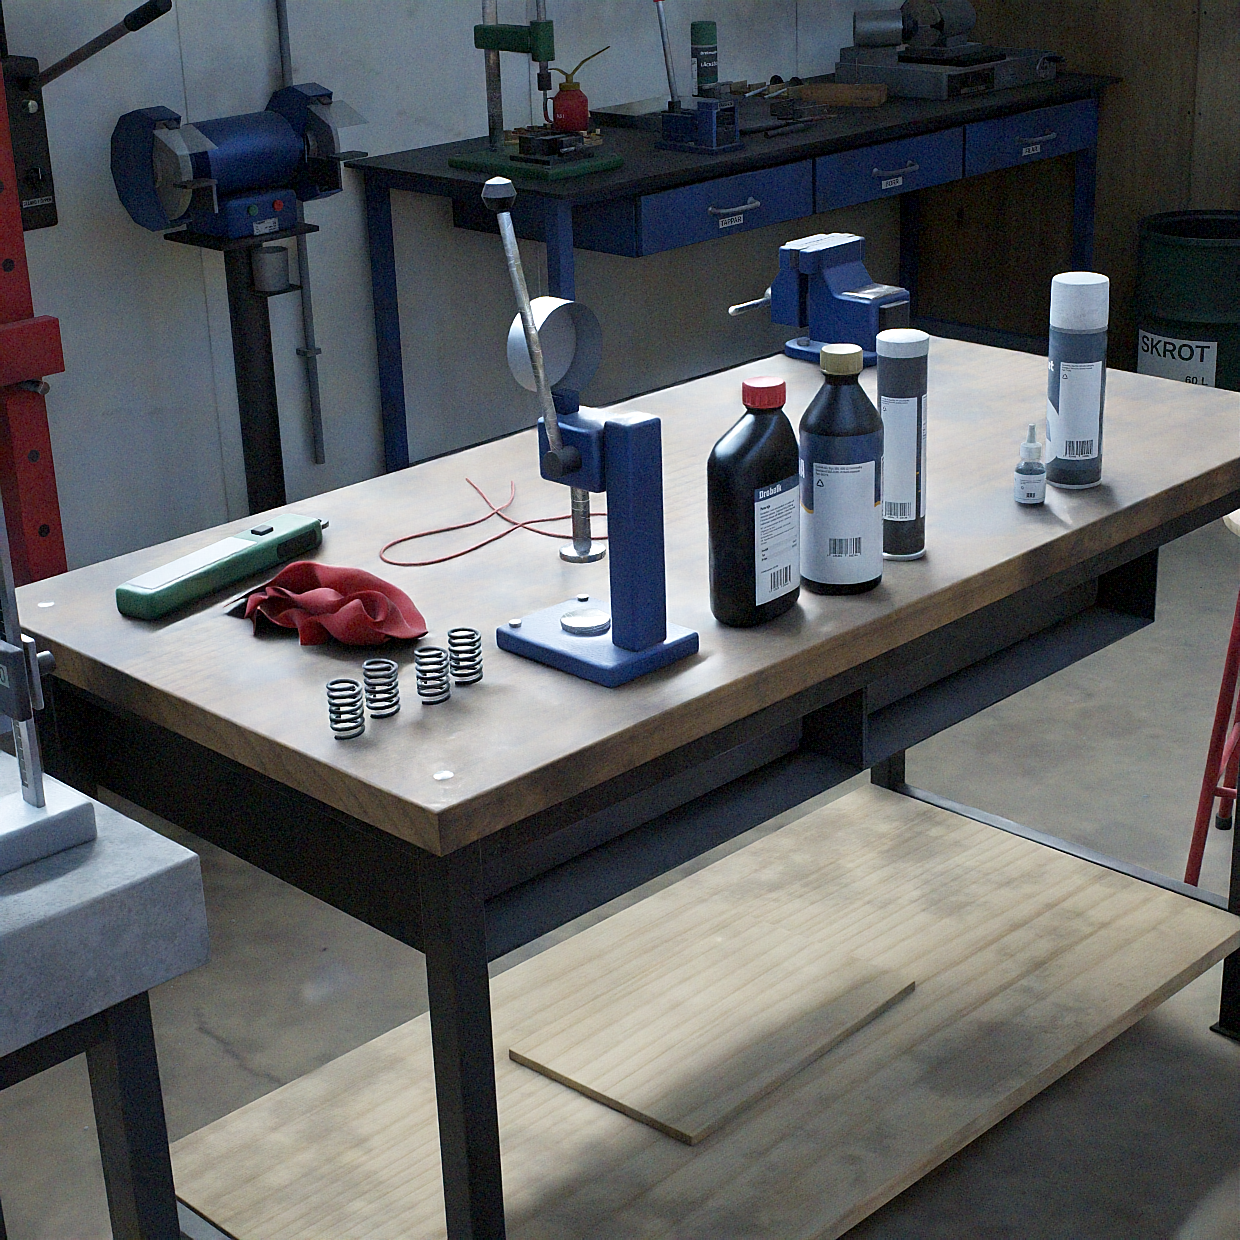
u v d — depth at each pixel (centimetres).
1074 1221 268.9
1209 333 524.7
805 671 208.3
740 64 563.2
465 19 495.7
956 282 623.9
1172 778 383.7
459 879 185.8
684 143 477.1
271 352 445.7
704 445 270.6
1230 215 549.0
